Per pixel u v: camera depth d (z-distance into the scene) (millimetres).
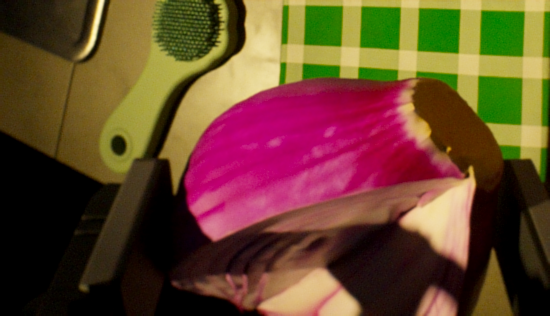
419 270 125
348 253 139
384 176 114
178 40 384
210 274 135
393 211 123
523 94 325
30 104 453
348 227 126
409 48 349
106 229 113
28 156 1649
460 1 339
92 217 122
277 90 138
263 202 115
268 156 120
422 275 124
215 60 388
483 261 124
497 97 330
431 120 120
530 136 322
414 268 126
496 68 331
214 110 398
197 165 127
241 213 115
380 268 132
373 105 122
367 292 134
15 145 1668
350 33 361
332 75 363
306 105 128
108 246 110
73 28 438
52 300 95
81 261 111
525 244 121
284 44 371
